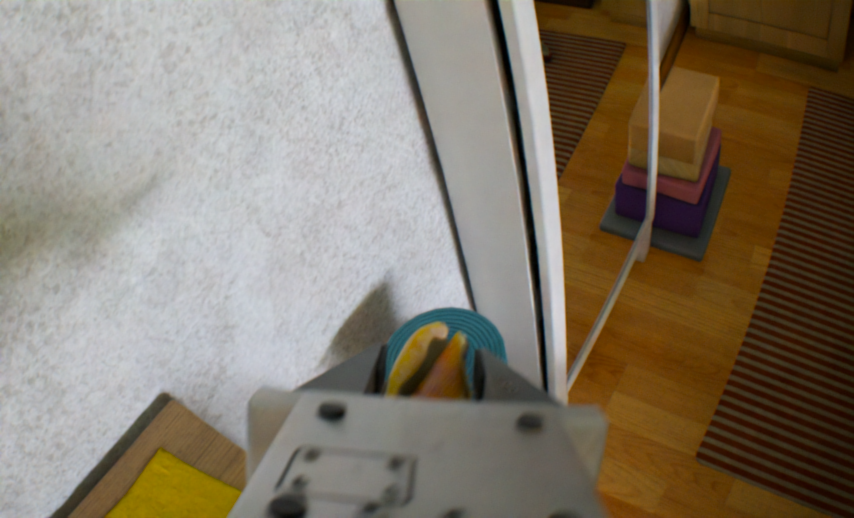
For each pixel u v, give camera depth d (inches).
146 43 18.25
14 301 17.14
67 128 17.12
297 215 25.20
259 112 22.31
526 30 22.45
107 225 18.94
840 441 33.49
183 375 22.88
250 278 24.18
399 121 28.58
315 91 24.09
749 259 47.57
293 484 4.13
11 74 15.43
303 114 23.95
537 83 24.23
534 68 23.70
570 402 45.99
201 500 18.41
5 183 16.12
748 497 34.75
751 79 61.32
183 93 19.74
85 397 19.81
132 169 19.10
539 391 7.24
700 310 46.58
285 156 23.84
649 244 51.77
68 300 18.52
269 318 25.59
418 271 33.37
